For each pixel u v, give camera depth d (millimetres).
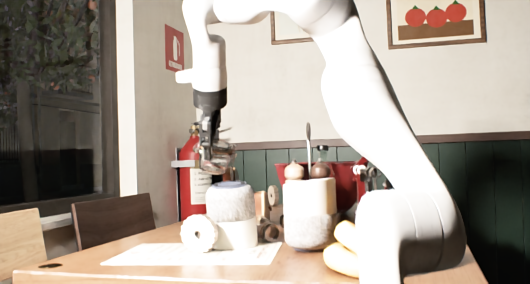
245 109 2720
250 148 2687
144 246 1095
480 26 2414
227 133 2744
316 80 2625
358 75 686
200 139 1143
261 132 2696
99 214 1753
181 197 2479
